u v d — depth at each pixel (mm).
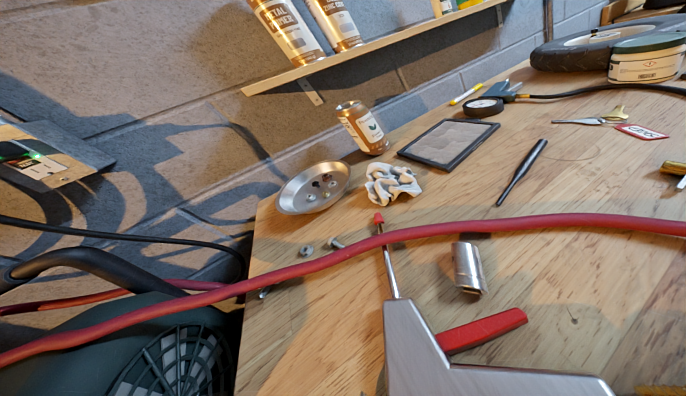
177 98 319
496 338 129
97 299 287
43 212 291
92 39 264
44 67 254
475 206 222
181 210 371
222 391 219
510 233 184
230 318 296
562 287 140
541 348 119
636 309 120
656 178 184
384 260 191
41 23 243
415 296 165
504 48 636
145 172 330
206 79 329
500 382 103
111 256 254
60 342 176
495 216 204
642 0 931
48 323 332
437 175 290
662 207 162
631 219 152
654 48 288
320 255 233
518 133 315
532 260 160
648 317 116
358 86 451
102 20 263
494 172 258
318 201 316
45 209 291
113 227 332
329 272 210
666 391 88
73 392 157
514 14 608
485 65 618
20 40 240
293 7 291
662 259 136
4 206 273
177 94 318
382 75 470
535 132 303
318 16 316
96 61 271
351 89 446
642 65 306
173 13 290
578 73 435
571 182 209
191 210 376
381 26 434
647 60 299
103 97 284
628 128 246
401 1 437
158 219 357
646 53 297
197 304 193
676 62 292
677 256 135
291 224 302
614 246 150
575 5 738
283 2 278
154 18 283
